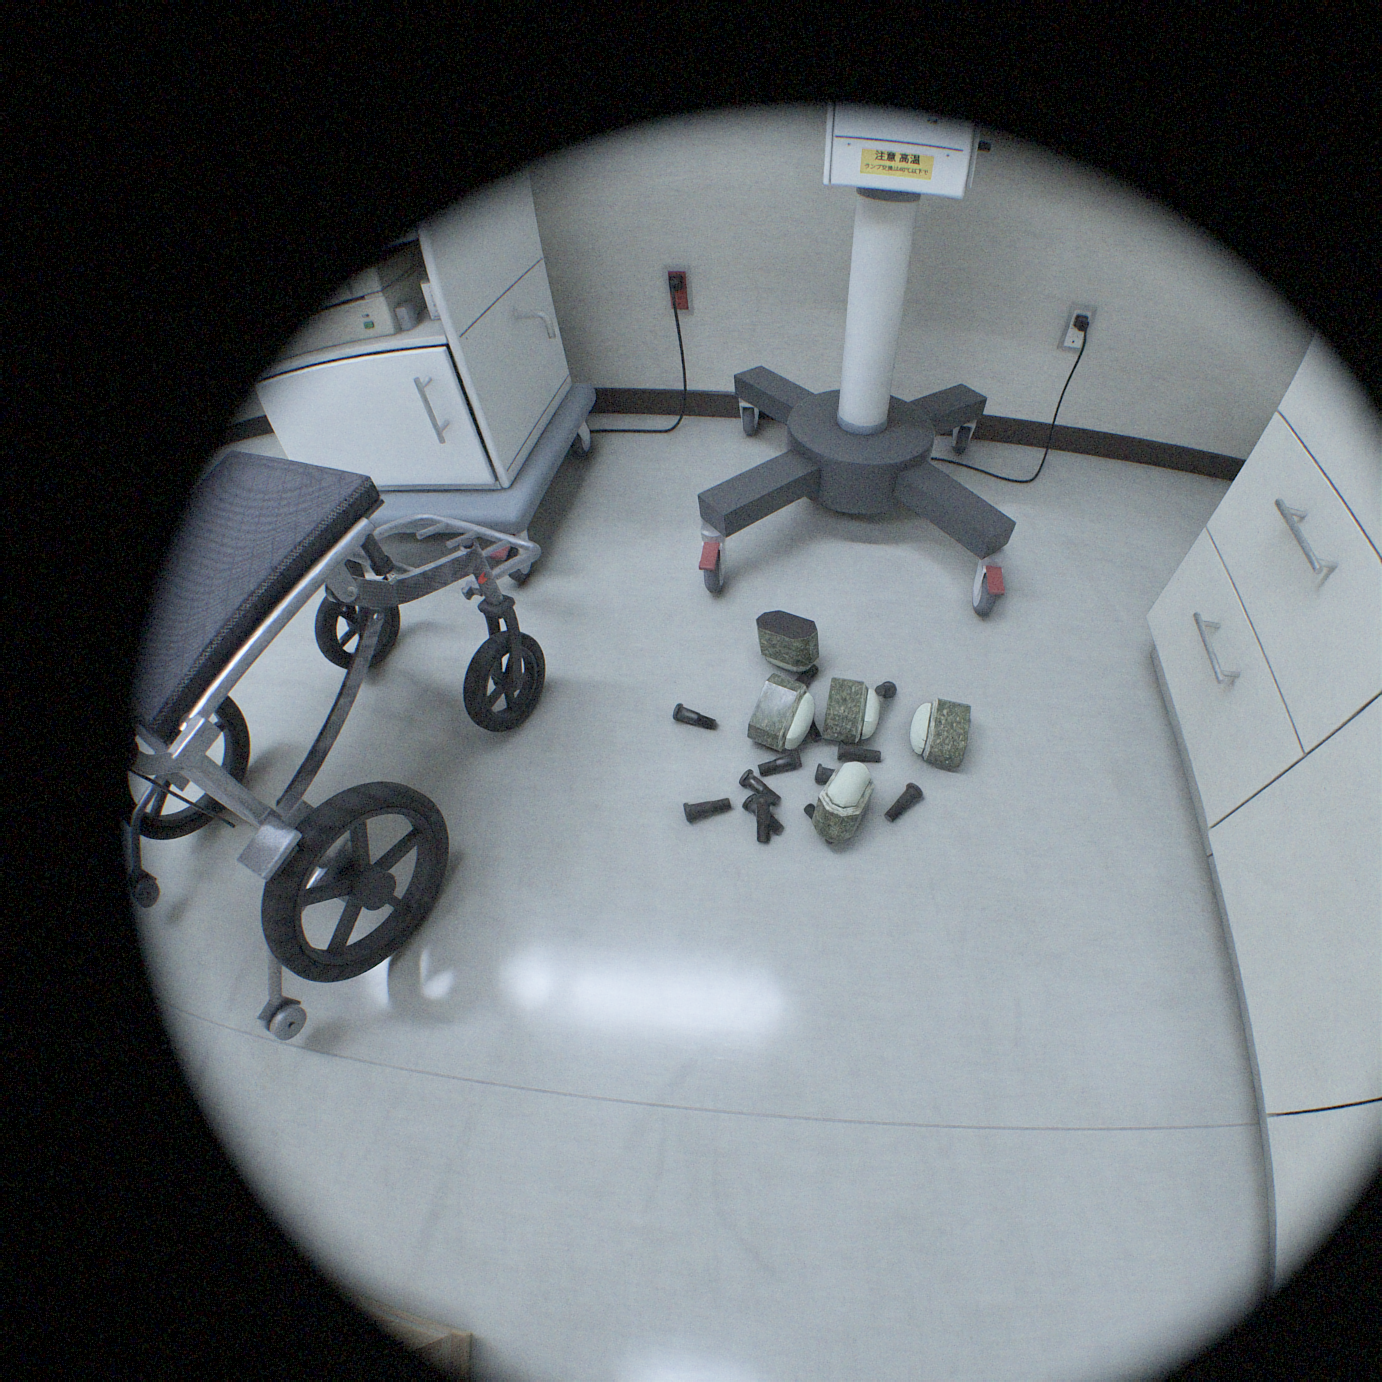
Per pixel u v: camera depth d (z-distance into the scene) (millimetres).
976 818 1076
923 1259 743
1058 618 1339
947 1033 893
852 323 1087
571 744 1115
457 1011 871
